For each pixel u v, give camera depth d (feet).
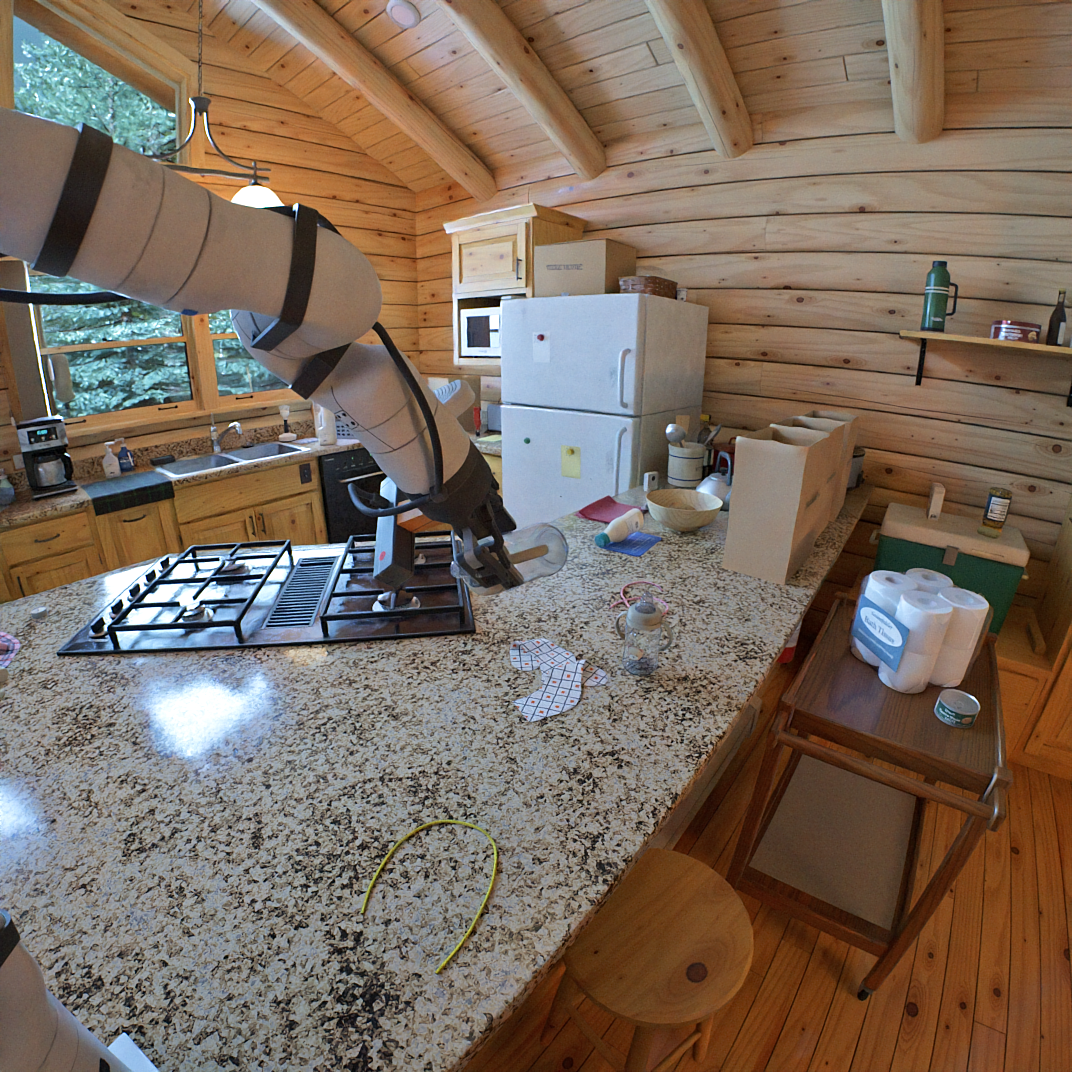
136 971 1.329
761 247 7.665
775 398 8.300
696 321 8.043
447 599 3.965
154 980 1.315
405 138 9.899
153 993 1.275
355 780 2.279
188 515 8.019
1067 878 4.045
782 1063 3.033
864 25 4.952
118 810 1.950
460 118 8.963
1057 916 3.701
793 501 4.029
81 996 1.208
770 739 3.094
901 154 5.979
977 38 4.464
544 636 3.530
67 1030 0.781
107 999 1.221
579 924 1.662
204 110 6.521
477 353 10.046
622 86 7.290
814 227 7.042
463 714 2.761
